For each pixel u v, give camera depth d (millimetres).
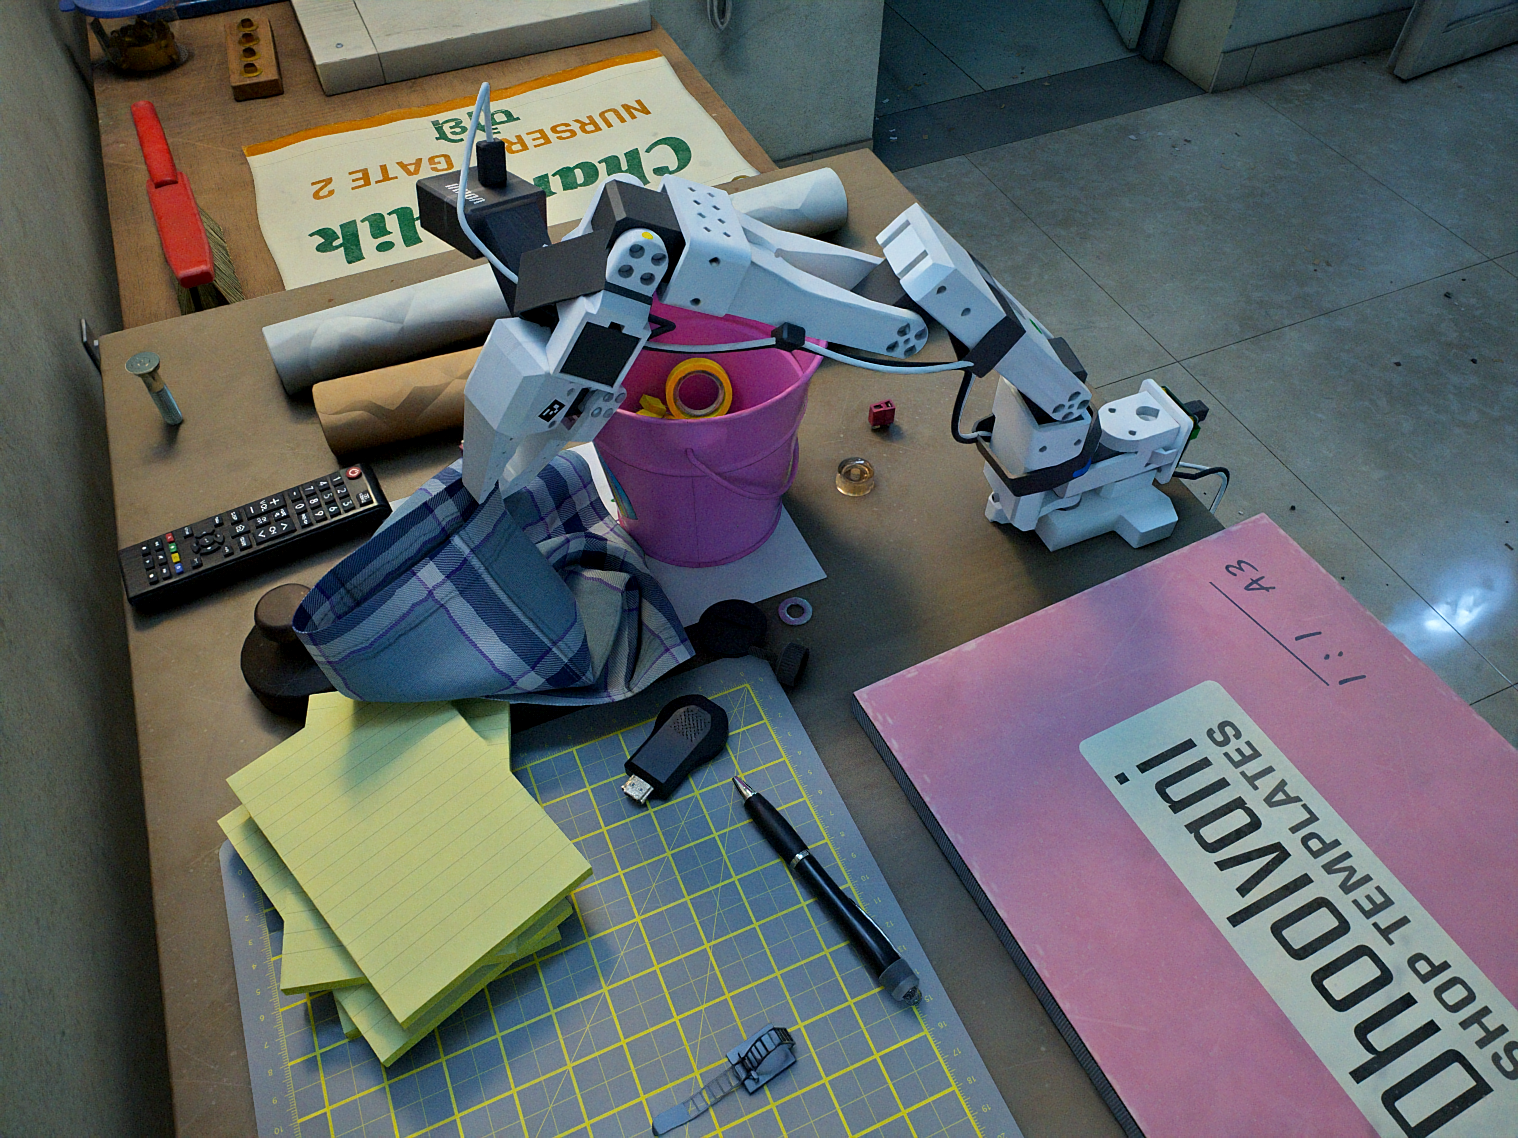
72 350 807
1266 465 1910
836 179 848
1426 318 2160
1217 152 2541
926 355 787
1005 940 515
